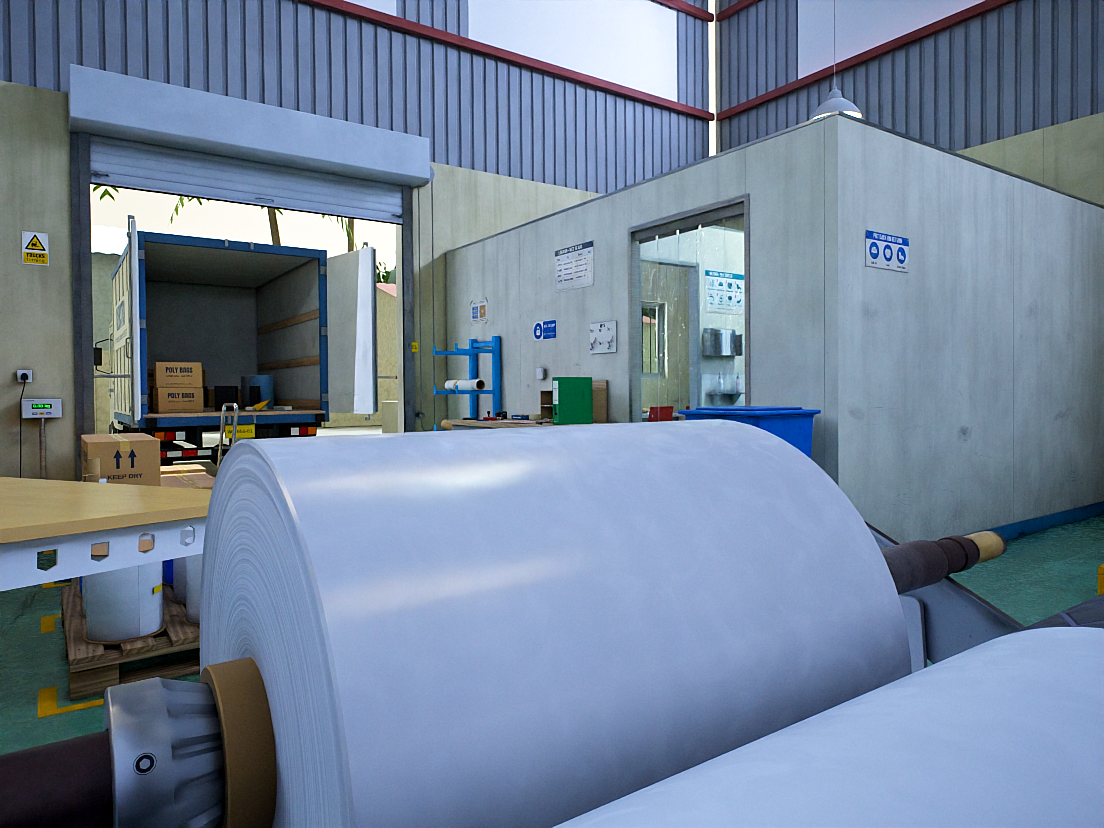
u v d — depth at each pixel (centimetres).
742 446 53.6
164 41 600.3
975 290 452.1
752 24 919.4
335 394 757.1
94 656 241.3
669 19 922.1
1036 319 501.7
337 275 750.0
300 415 755.1
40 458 537.5
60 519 76.3
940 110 728.5
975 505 454.4
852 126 376.0
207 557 51.8
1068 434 533.9
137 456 417.6
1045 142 641.9
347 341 738.5
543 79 814.9
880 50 769.0
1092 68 623.5
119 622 253.3
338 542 32.5
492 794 30.5
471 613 33.0
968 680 33.6
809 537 47.6
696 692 37.8
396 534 34.1
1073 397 538.5
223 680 38.9
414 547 34.0
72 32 562.5
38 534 72.7
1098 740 27.8
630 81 885.9
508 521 37.6
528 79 802.4
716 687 38.6
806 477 52.4
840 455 372.5
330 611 30.1
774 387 403.6
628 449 48.2
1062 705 30.2
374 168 648.6
